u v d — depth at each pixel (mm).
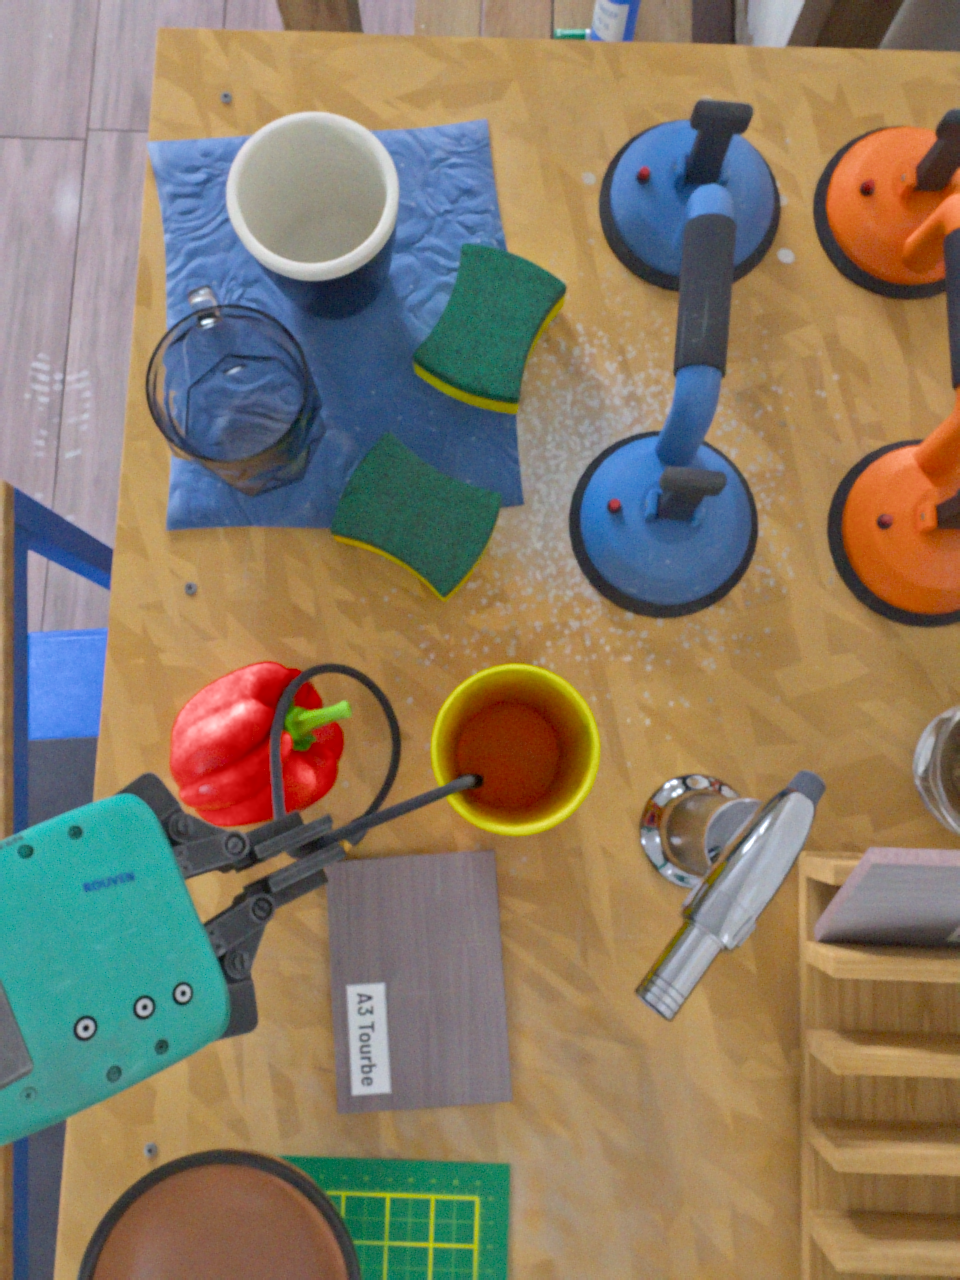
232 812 541
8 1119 323
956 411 550
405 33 1584
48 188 1548
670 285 637
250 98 657
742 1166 573
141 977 359
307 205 616
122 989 354
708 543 591
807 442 628
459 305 608
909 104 658
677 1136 575
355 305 605
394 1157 573
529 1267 565
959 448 562
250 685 533
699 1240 567
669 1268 565
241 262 640
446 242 642
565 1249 567
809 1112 565
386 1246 564
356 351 633
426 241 642
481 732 602
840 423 630
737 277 639
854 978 529
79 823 368
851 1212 554
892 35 950
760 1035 582
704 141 574
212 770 528
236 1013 392
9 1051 257
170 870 382
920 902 527
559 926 590
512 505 620
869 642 612
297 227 624
